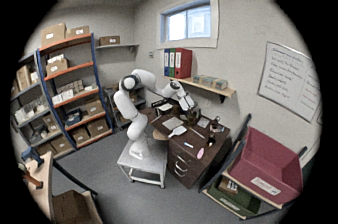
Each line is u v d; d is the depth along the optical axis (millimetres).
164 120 1055
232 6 388
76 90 1218
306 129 244
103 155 1393
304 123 263
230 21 493
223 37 625
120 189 964
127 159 820
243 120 779
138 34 1508
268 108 549
